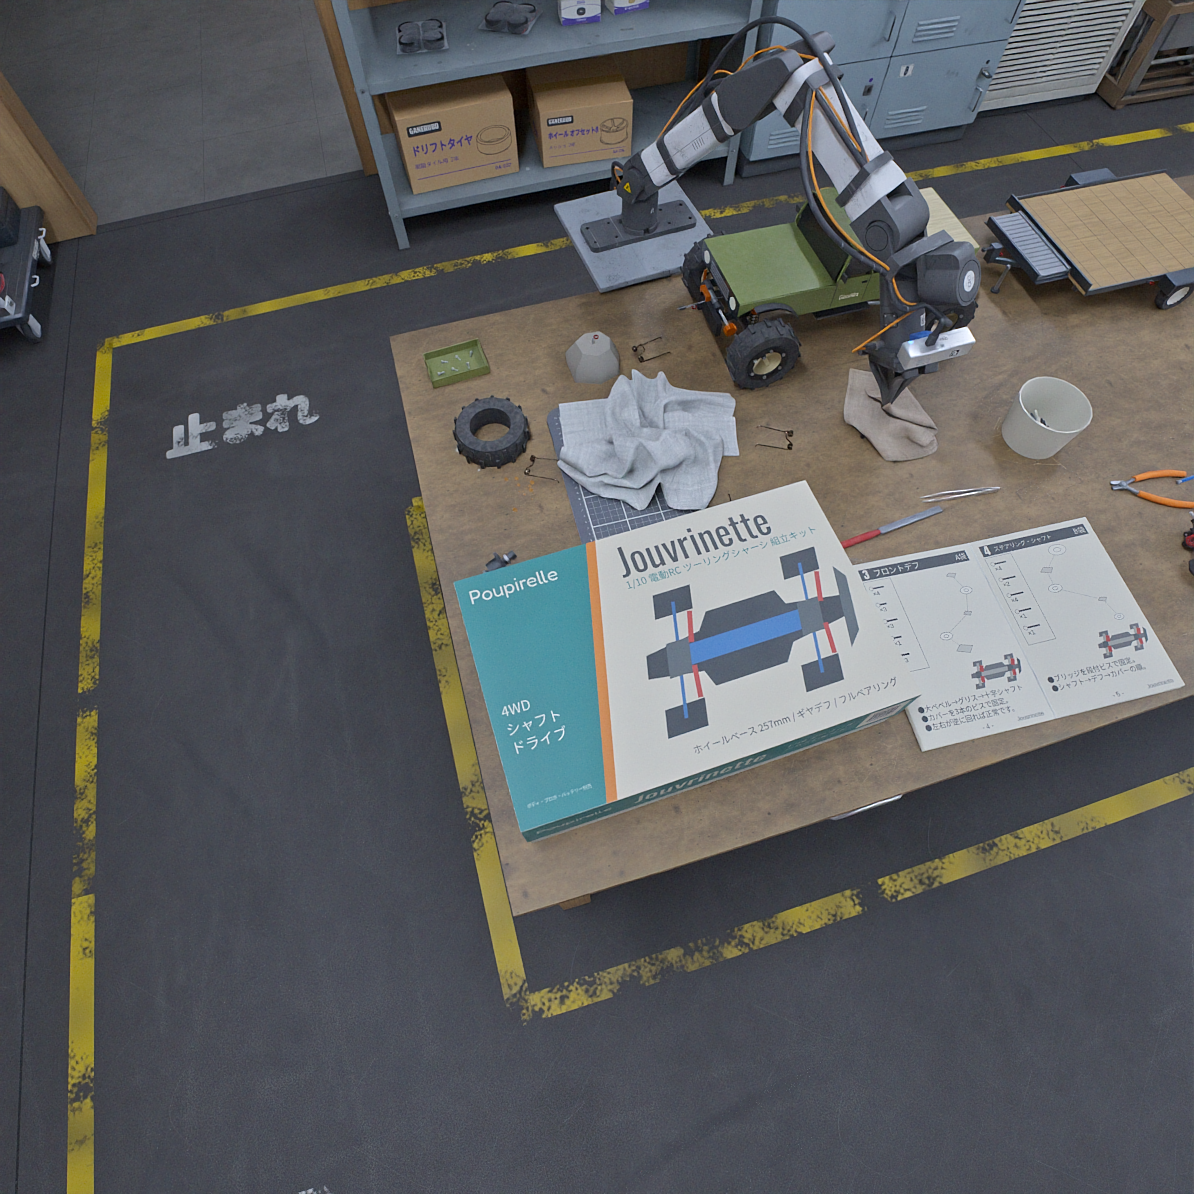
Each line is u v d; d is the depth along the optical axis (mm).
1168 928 1406
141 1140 1275
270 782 1576
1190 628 907
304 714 1646
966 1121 1270
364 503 1906
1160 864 1462
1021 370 1111
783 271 1022
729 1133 1272
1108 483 1012
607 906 1452
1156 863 1463
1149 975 1369
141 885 1479
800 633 799
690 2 2079
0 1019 1366
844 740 851
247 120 2738
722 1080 1310
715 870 1480
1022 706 862
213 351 2171
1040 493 1006
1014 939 1406
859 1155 1251
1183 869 1456
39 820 1542
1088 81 2631
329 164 2591
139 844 1517
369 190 2514
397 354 1144
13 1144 1272
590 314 1177
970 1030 1336
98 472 1970
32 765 1598
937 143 2599
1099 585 929
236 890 1474
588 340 1090
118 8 3191
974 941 1406
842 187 873
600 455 1020
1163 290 1126
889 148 2565
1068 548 955
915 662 888
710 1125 1278
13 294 2094
